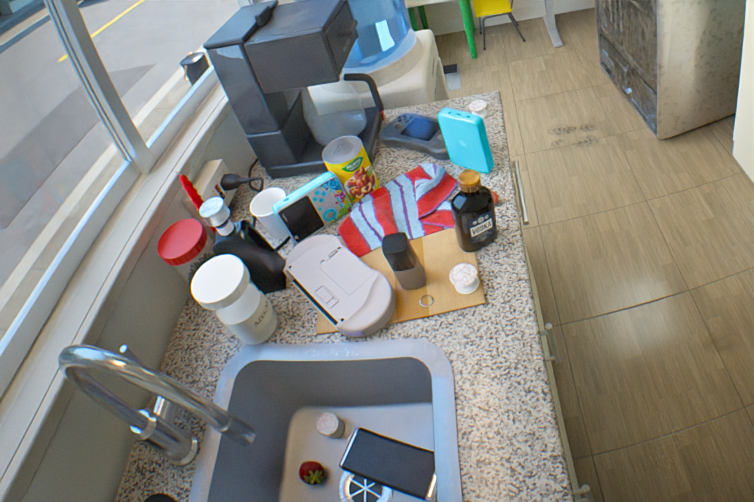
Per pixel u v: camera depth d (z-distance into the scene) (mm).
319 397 485
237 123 855
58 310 317
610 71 2562
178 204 596
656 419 956
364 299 523
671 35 1833
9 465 135
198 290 425
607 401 1029
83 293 351
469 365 462
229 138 810
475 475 331
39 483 150
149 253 487
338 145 741
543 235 1653
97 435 246
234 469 312
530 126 2301
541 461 346
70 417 227
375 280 554
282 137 763
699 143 2026
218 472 288
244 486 307
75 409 239
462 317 529
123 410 247
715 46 1930
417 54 1128
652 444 889
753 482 729
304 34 699
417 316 527
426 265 608
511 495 310
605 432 940
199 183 649
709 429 899
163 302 475
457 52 3119
